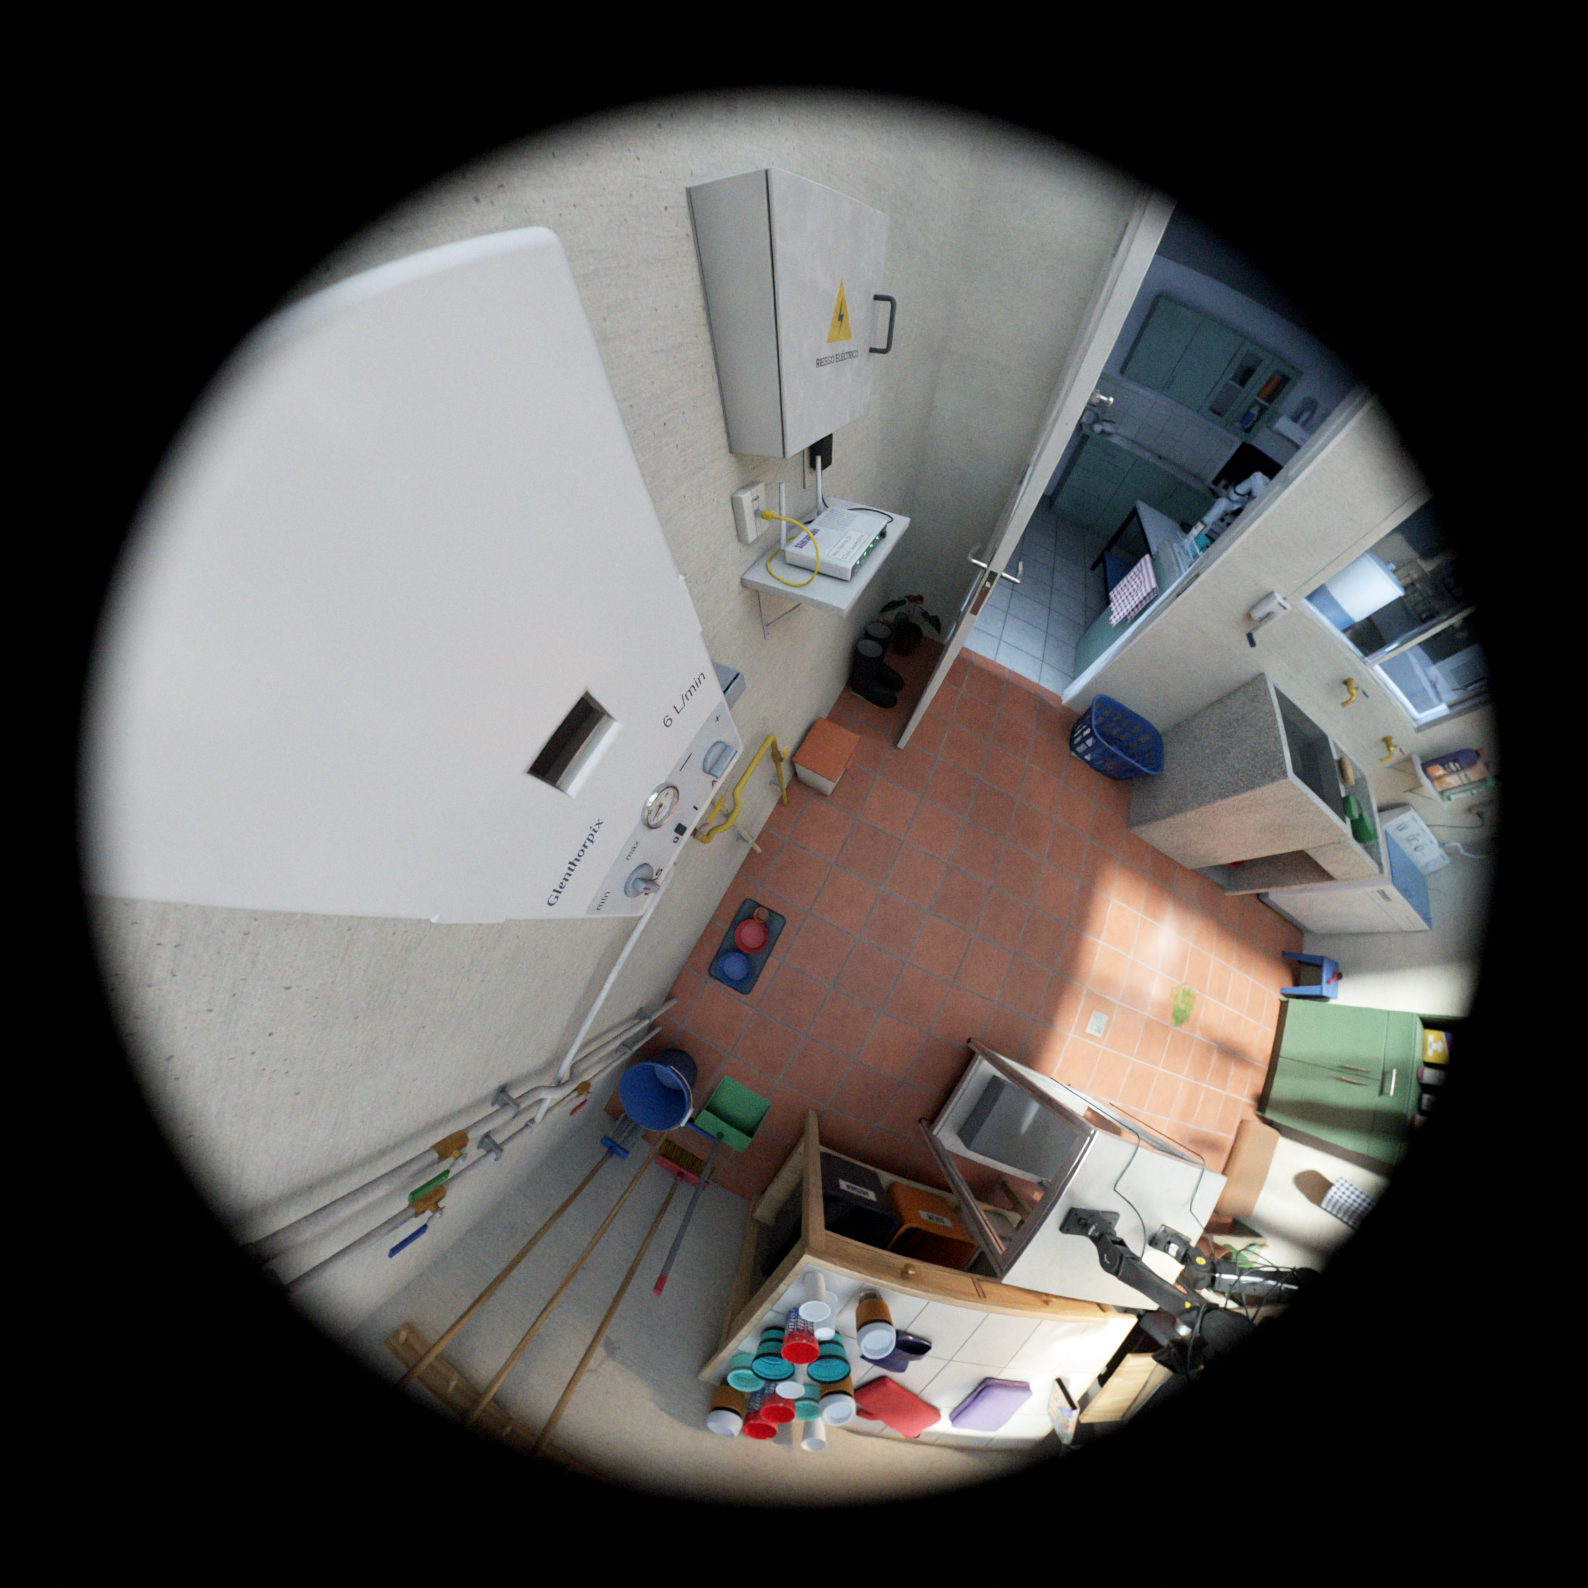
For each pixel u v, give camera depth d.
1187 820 1.140
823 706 1.569
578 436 0.107
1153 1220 0.366
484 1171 0.439
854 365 0.294
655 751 0.311
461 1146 0.298
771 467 0.417
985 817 1.549
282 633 0.051
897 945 1.383
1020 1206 0.813
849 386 0.316
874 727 1.722
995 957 1.337
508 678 0.147
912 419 0.755
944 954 1.358
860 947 1.388
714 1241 0.758
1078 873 1.432
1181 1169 0.405
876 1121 1.130
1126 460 1.708
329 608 0.062
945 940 1.377
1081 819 1.520
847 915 1.434
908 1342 0.329
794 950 1.394
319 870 0.083
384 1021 0.218
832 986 1.339
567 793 0.231
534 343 0.065
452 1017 0.312
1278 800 0.728
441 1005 0.292
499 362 0.061
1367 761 0.609
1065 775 1.603
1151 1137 0.626
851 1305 0.395
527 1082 0.528
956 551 1.346
